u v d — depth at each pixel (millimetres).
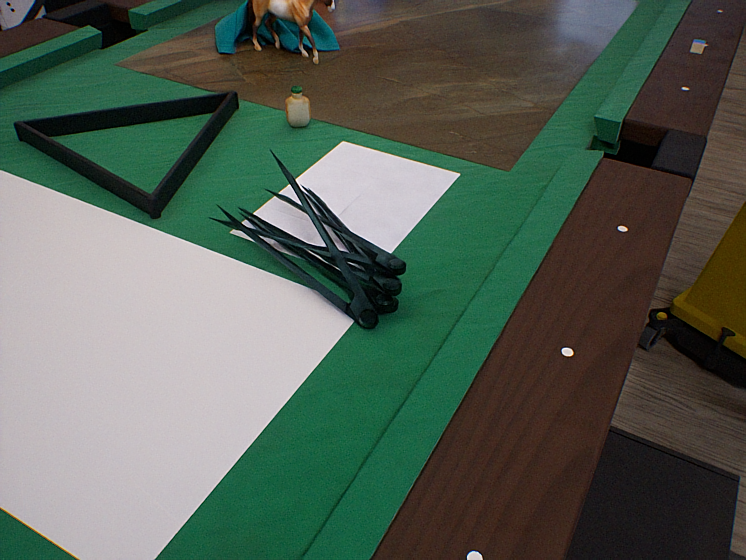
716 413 1620
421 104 1196
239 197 950
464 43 1435
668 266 2069
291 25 1403
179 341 724
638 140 1082
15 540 545
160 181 981
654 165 955
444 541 507
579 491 542
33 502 571
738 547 1352
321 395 668
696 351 1707
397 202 945
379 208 933
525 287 742
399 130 1116
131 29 1604
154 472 596
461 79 1285
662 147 997
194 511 567
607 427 596
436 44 1428
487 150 1066
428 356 712
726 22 1447
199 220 904
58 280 801
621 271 766
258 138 1089
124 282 800
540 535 512
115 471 596
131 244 859
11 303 768
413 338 733
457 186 982
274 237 828
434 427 591
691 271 2051
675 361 1753
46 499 574
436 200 951
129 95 1210
